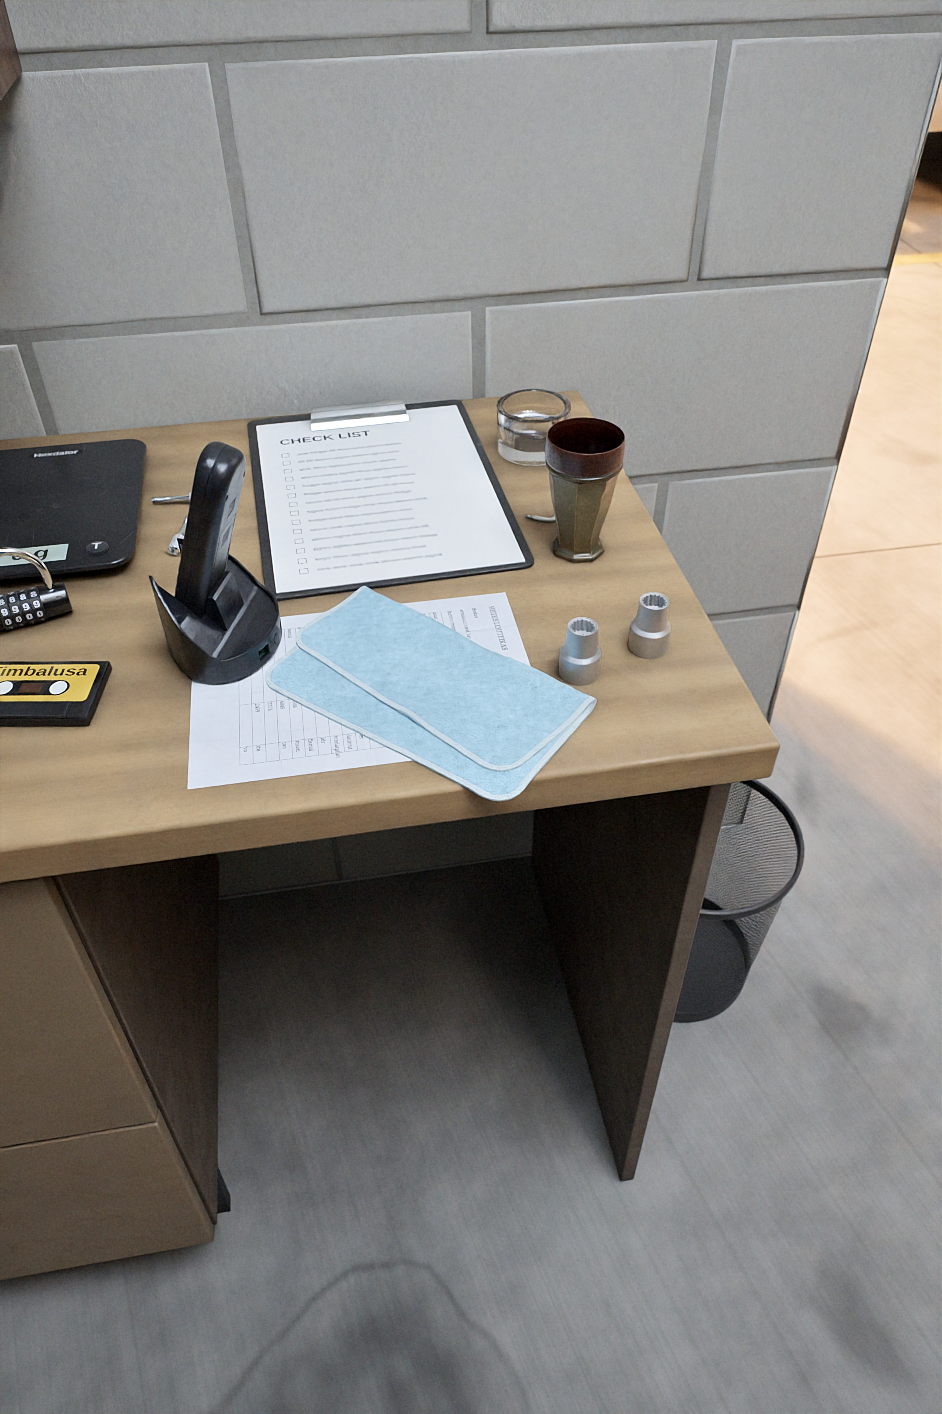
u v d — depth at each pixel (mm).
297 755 697
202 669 740
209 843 669
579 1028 1409
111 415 1044
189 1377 1116
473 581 846
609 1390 1104
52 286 952
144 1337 1145
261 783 679
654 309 1068
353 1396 1102
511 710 723
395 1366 1123
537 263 1014
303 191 933
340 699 736
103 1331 1150
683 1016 1413
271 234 953
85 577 855
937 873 1619
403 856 1600
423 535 890
